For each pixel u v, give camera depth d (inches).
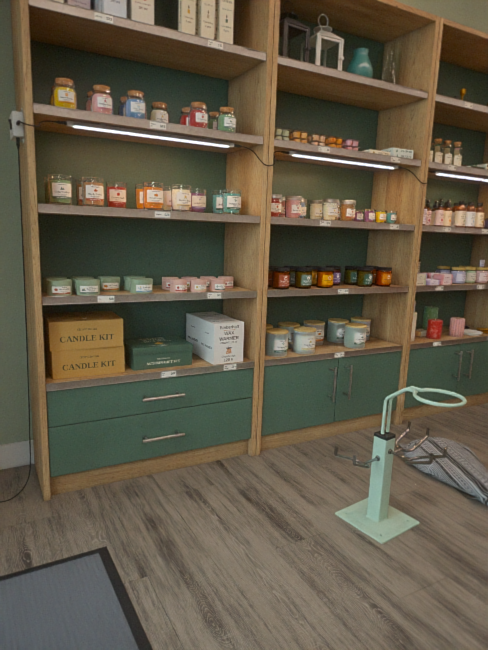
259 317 76.93
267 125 71.43
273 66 70.16
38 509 63.95
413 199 89.65
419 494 70.98
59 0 57.43
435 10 98.59
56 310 73.67
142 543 57.69
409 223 90.82
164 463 74.93
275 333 80.80
